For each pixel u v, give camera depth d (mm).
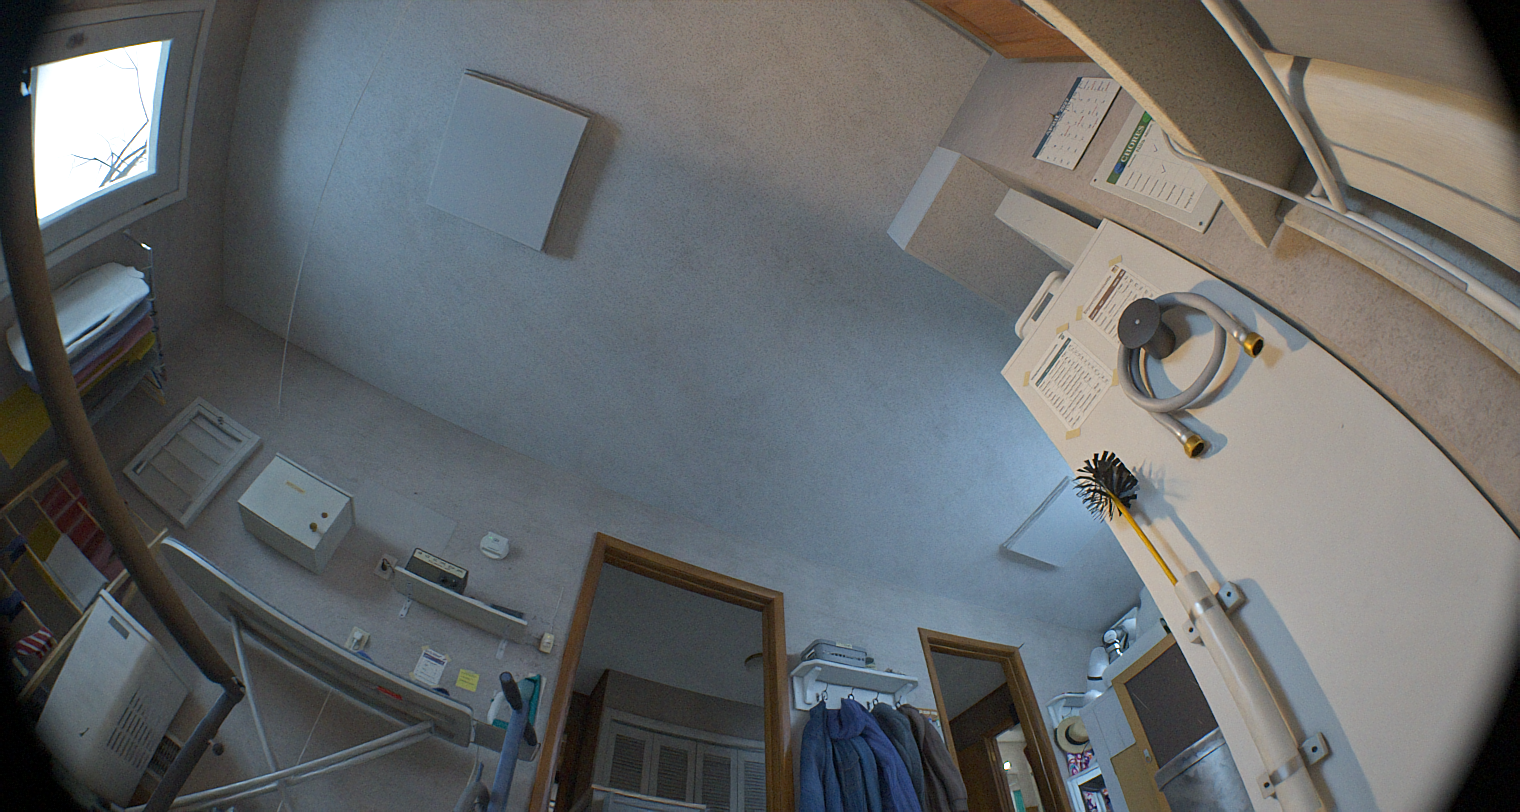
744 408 2531
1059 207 1363
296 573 1471
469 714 1180
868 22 1676
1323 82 236
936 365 2428
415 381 2424
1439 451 234
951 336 2352
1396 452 299
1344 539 344
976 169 1716
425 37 1598
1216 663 417
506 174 1889
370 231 2009
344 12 1461
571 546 2357
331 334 2265
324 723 1136
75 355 743
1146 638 1254
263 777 713
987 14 1187
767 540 2987
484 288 2190
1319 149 312
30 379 556
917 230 1837
